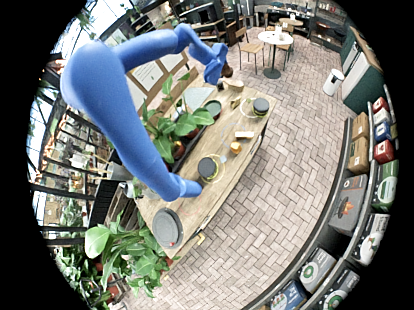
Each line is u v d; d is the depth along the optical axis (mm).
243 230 1169
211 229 1290
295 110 1390
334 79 913
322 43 1410
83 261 889
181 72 2716
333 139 1054
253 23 2587
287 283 638
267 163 1329
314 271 478
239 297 831
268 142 1403
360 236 271
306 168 1126
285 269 807
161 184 300
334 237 620
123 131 140
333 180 925
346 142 867
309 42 1732
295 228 962
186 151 732
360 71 503
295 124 1335
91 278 696
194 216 636
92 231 383
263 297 687
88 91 67
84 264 786
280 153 1309
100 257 1412
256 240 1078
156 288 1130
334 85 1001
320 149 1108
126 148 158
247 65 2004
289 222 1015
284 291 575
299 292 437
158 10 5541
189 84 1062
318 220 858
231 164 667
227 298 865
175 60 797
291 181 1158
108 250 456
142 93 743
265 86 1692
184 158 733
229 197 1356
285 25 878
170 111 1010
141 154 194
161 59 698
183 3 1607
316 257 580
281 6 1540
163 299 1021
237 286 910
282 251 921
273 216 1109
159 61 699
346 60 917
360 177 503
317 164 1078
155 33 149
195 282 1064
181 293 1027
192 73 1006
